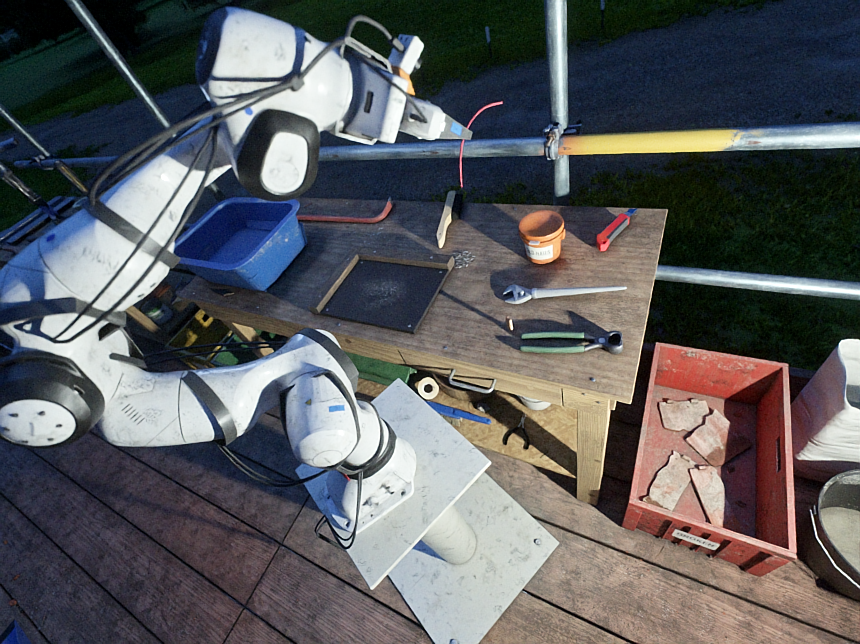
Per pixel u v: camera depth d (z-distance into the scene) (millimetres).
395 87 413
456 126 549
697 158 6337
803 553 1198
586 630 1232
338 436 588
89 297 448
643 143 983
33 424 442
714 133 915
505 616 1306
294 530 1674
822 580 1160
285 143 428
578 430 1046
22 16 32151
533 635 1257
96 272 437
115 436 551
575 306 953
